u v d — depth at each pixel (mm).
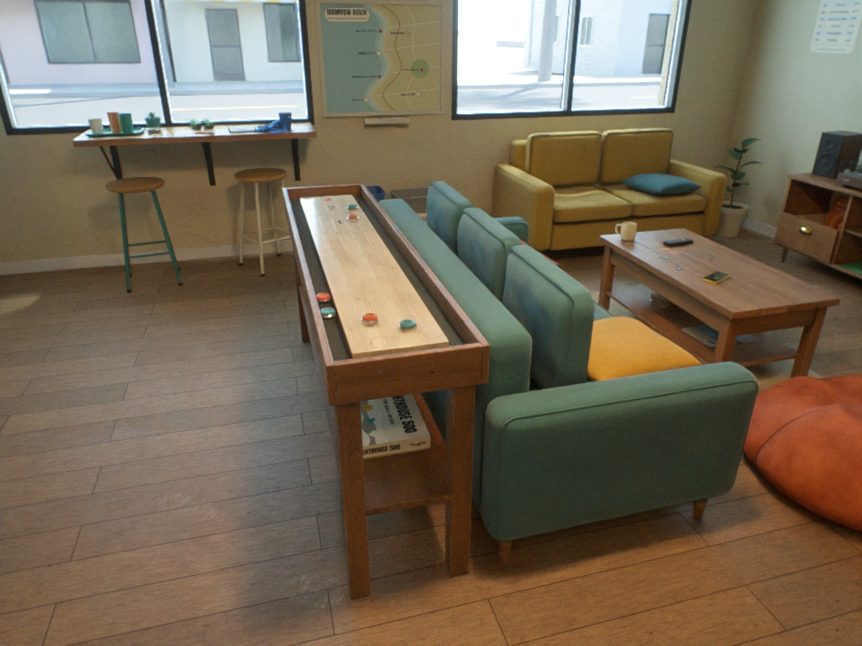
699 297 2753
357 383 1460
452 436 1654
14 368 3019
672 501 1932
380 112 4401
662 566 1911
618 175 4706
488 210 4958
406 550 1967
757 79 4950
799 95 4588
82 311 3634
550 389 1751
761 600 1798
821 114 4428
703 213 4522
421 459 1872
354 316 1737
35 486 2238
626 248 3313
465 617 1743
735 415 1849
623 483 1838
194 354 3155
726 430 1864
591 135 4532
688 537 2021
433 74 4408
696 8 4750
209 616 1743
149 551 1960
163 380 2920
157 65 3931
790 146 4716
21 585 1839
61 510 2127
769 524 2076
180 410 2689
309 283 1882
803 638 1685
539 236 4182
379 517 2100
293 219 2522
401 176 4654
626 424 1739
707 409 1804
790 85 4655
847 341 3309
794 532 2043
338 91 4281
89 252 4275
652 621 1733
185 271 4244
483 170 4811
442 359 1497
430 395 2341
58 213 4125
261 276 4147
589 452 1742
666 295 3047
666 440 1810
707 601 1794
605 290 3589
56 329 3415
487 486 1770
